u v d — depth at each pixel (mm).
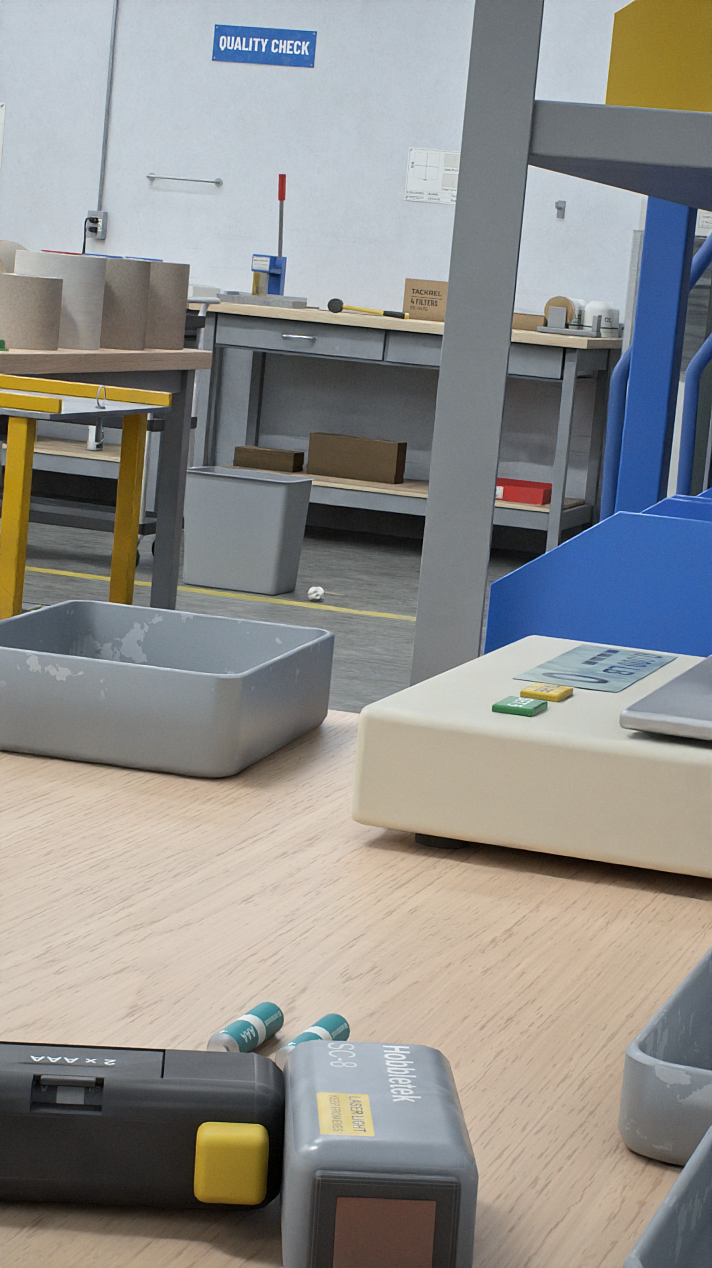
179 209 11441
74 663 1274
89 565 9302
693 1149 765
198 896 1040
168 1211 698
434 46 11045
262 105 11286
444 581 1511
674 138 1453
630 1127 773
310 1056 707
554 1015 918
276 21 11232
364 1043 721
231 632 1460
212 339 10721
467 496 1503
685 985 854
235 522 8933
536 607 1548
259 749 1311
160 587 6621
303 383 11357
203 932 986
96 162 11530
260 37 11256
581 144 1468
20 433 3776
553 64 10908
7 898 1009
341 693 7053
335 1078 688
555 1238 704
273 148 11291
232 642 1461
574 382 10315
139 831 1145
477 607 1507
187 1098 685
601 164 1509
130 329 6190
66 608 1460
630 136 1460
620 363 4073
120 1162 684
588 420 11013
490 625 1557
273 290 10956
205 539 8974
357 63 11148
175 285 6417
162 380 6432
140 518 9140
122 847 1112
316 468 10947
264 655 1457
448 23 11018
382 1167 637
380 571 9940
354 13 11130
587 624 1540
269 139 11292
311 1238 633
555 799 1129
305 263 11301
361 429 11302
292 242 11308
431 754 1143
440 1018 901
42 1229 677
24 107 11602
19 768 1255
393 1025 888
